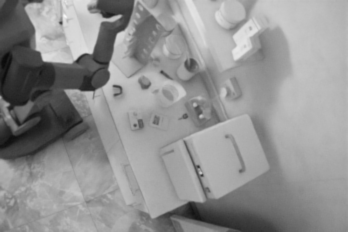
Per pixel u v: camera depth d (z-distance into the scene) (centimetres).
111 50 95.3
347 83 73.5
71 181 195.7
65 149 199.7
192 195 107.6
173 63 141.6
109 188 203.2
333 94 79.4
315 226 101.6
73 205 192.0
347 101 75.3
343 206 86.1
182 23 144.2
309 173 98.3
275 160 114.6
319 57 80.0
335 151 84.5
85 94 203.2
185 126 135.5
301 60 86.9
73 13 152.1
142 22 103.2
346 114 76.9
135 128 124.3
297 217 110.8
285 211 117.3
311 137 92.9
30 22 81.8
